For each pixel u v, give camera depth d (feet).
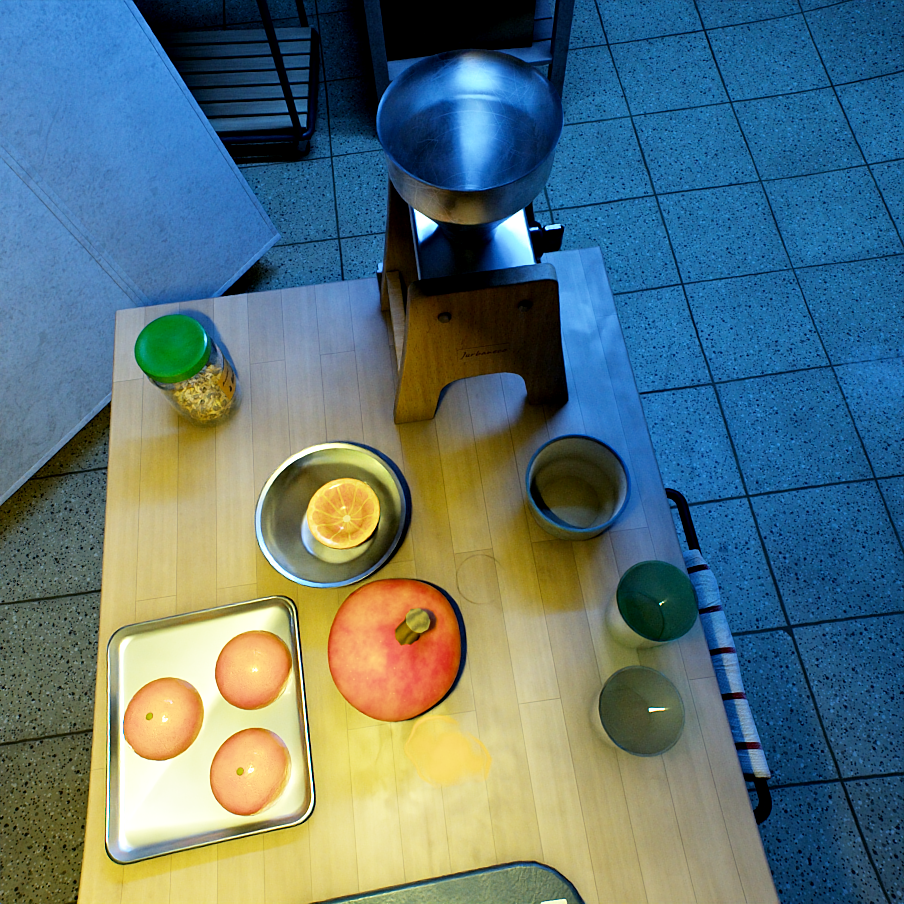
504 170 2.041
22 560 5.584
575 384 2.686
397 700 2.045
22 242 4.771
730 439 5.766
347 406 2.683
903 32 7.321
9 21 4.360
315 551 2.470
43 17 4.453
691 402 5.901
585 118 7.102
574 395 2.669
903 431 5.744
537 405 2.659
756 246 6.460
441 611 2.148
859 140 6.869
